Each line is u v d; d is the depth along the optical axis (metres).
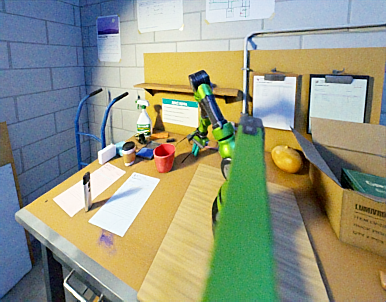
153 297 0.308
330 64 0.675
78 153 1.069
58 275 0.555
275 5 0.771
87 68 1.371
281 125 0.748
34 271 0.920
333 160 0.592
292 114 0.726
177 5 0.976
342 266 0.361
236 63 0.829
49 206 0.511
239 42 0.853
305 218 0.470
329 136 0.601
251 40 0.829
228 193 0.089
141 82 1.147
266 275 0.055
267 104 0.764
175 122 1.012
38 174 1.097
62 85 1.226
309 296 0.308
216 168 0.672
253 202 0.083
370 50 0.622
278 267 0.351
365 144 0.556
